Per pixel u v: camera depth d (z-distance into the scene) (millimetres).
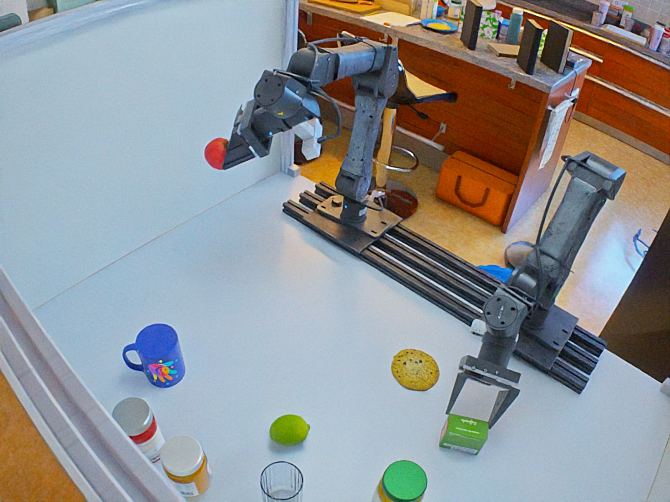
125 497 199
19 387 233
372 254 1223
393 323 1102
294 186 1472
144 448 767
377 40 2978
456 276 1183
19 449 1577
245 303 1119
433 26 2596
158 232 1262
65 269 1076
